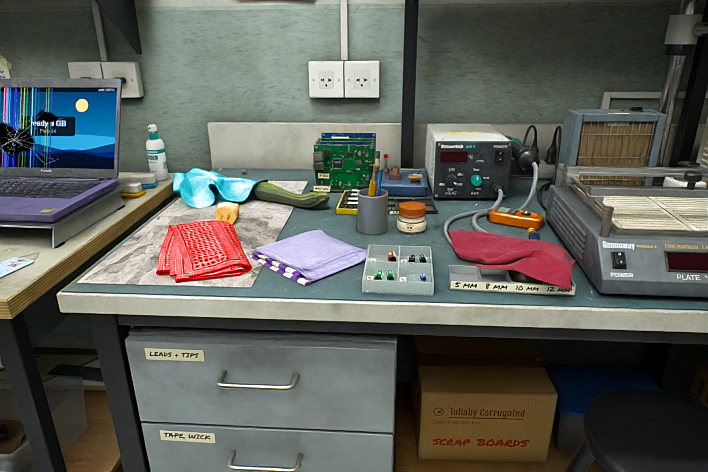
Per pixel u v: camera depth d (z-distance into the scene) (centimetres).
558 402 122.9
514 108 128.5
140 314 73.4
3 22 129.6
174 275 76.2
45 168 113.2
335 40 125.6
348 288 73.6
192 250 80.7
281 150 133.4
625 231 72.1
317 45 126.3
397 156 131.8
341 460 84.1
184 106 134.2
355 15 123.2
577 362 154.1
